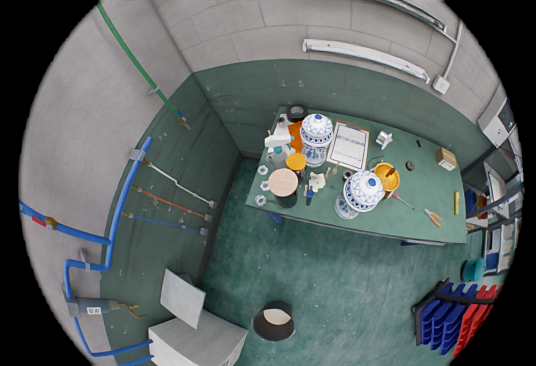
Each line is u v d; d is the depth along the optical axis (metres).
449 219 0.481
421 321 0.598
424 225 0.529
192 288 0.838
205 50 0.634
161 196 0.862
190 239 1.209
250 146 1.638
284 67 0.694
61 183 0.201
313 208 0.690
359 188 0.418
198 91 0.941
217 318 1.157
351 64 0.546
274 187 0.536
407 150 0.695
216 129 1.290
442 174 0.583
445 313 0.388
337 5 0.277
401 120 0.707
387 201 0.627
